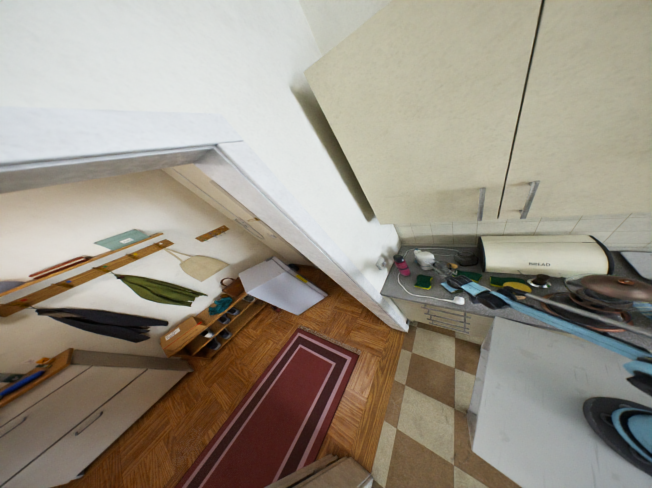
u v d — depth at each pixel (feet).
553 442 1.239
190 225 5.946
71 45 0.648
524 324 1.941
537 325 1.971
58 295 3.975
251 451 3.295
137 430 4.233
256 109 1.241
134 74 0.773
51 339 3.899
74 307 4.137
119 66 0.739
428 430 2.904
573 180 1.302
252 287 4.760
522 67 0.953
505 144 1.261
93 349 4.342
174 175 5.433
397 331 4.563
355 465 2.730
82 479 3.676
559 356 1.628
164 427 4.119
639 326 1.706
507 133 1.206
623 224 2.203
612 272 2.055
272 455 3.165
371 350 4.325
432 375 3.538
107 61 0.714
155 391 4.588
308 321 5.730
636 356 0.835
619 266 2.280
